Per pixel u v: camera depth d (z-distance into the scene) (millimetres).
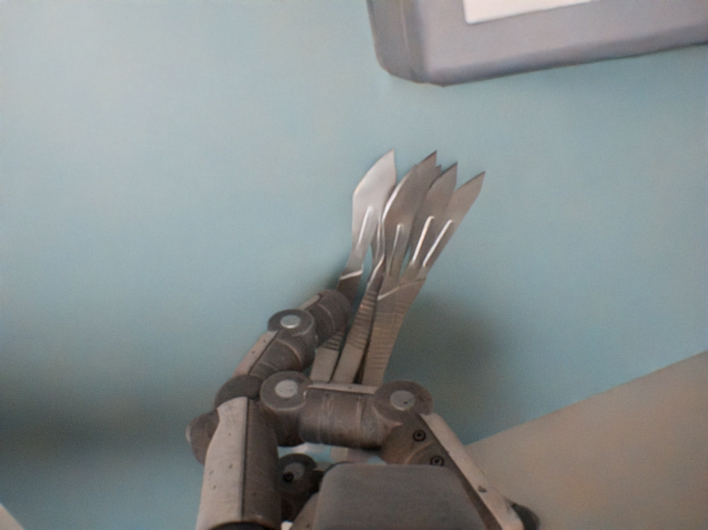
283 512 167
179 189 204
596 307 264
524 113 216
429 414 145
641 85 219
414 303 244
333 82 198
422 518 50
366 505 53
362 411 148
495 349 263
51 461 245
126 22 178
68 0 172
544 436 332
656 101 224
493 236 237
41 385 228
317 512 54
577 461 310
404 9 134
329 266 229
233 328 233
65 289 212
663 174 239
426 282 240
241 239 217
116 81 184
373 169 212
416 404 148
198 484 266
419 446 135
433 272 239
